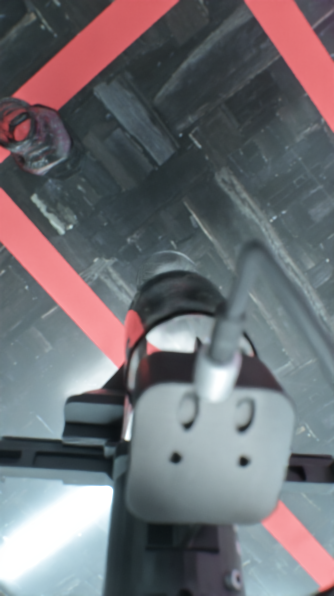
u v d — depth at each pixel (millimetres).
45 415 381
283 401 111
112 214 345
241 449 114
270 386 112
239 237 354
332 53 326
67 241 348
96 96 324
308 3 317
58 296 357
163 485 116
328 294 369
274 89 330
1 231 343
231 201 347
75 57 317
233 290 88
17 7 308
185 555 143
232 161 340
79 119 327
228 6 315
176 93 327
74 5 309
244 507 120
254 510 120
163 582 137
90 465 193
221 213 349
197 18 315
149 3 311
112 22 313
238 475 116
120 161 336
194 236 352
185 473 115
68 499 402
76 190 339
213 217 349
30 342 365
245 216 350
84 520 408
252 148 339
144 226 348
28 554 413
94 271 354
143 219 347
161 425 111
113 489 181
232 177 343
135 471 114
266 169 343
